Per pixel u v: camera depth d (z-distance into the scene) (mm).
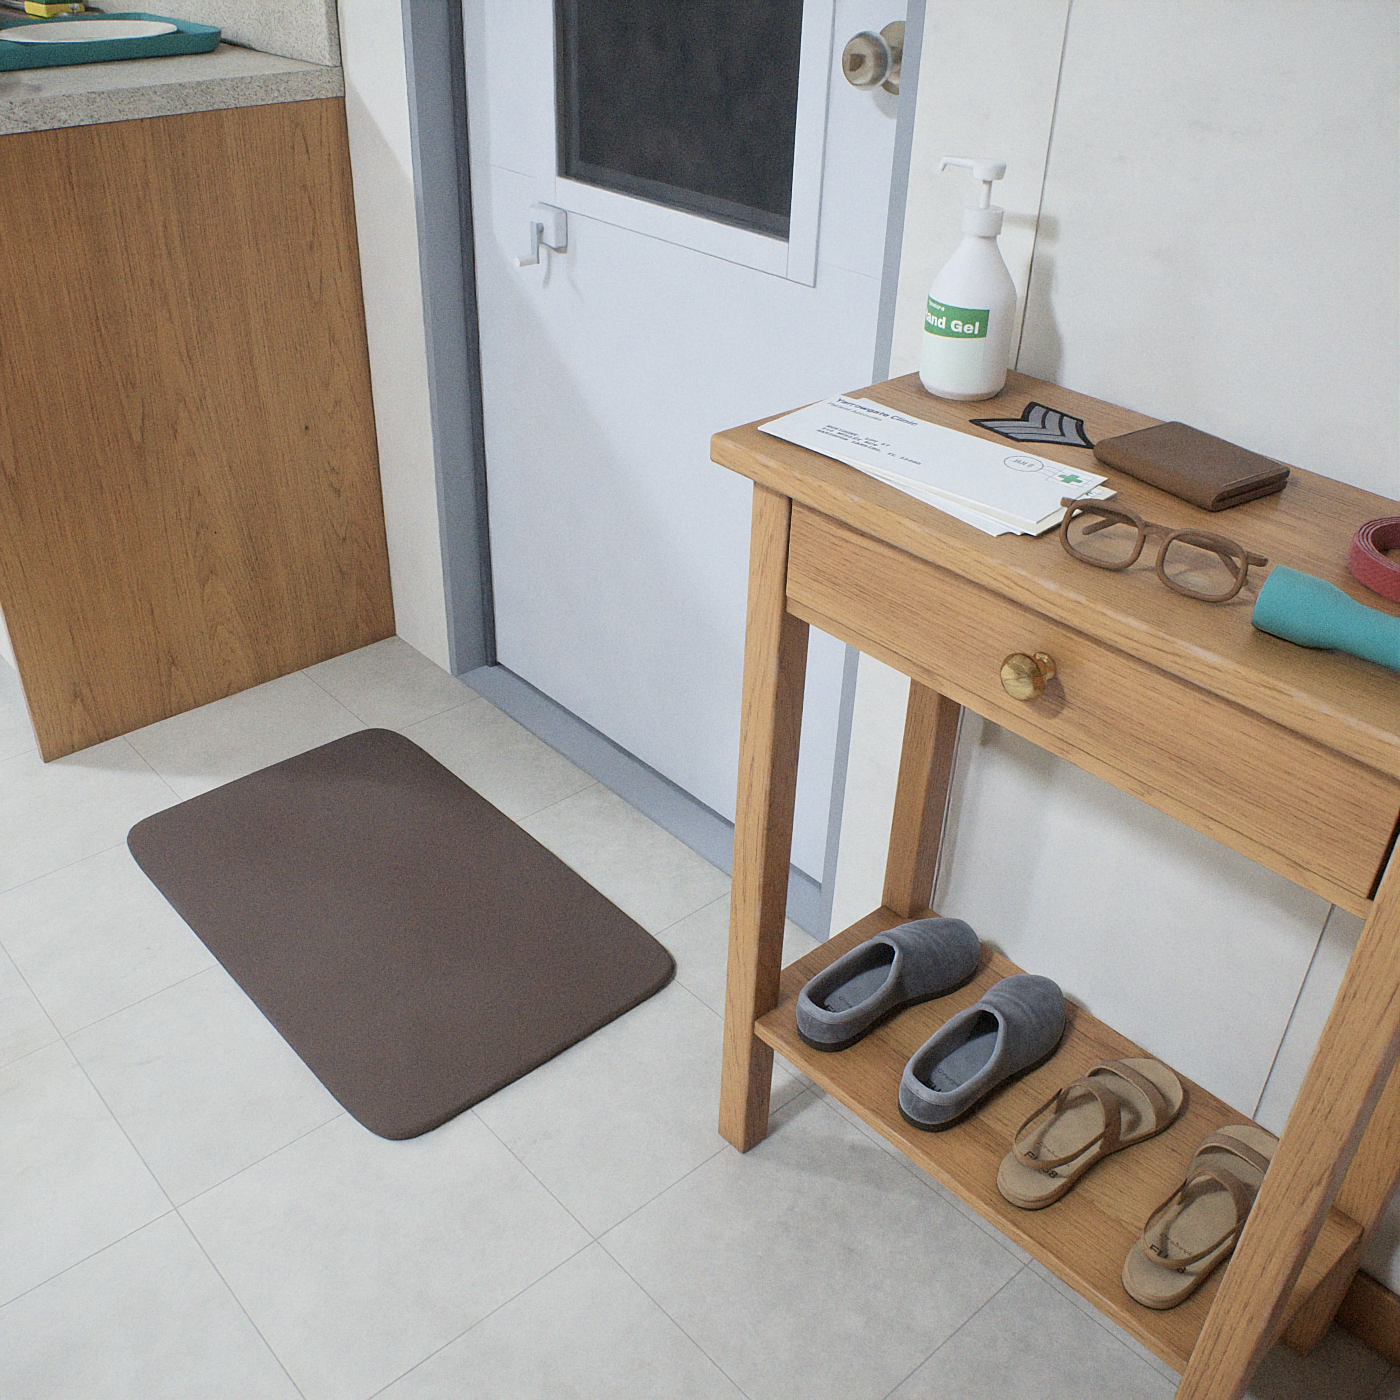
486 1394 1219
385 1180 1413
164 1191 1390
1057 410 1117
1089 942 1390
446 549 2128
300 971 1649
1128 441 1016
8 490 1811
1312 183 966
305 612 2218
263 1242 1344
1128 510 857
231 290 1906
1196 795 857
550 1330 1275
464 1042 1561
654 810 1955
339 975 1645
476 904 1762
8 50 1788
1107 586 853
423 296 1925
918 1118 1227
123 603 1994
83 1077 1513
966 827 1468
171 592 2040
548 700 2209
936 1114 1219
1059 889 1396
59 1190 1385
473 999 1619
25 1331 1250
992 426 1079
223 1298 1289
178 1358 1235
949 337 1101
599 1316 1289
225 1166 1419
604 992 1636
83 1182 1394
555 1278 1322
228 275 1893
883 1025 1349
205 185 1818
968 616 950
